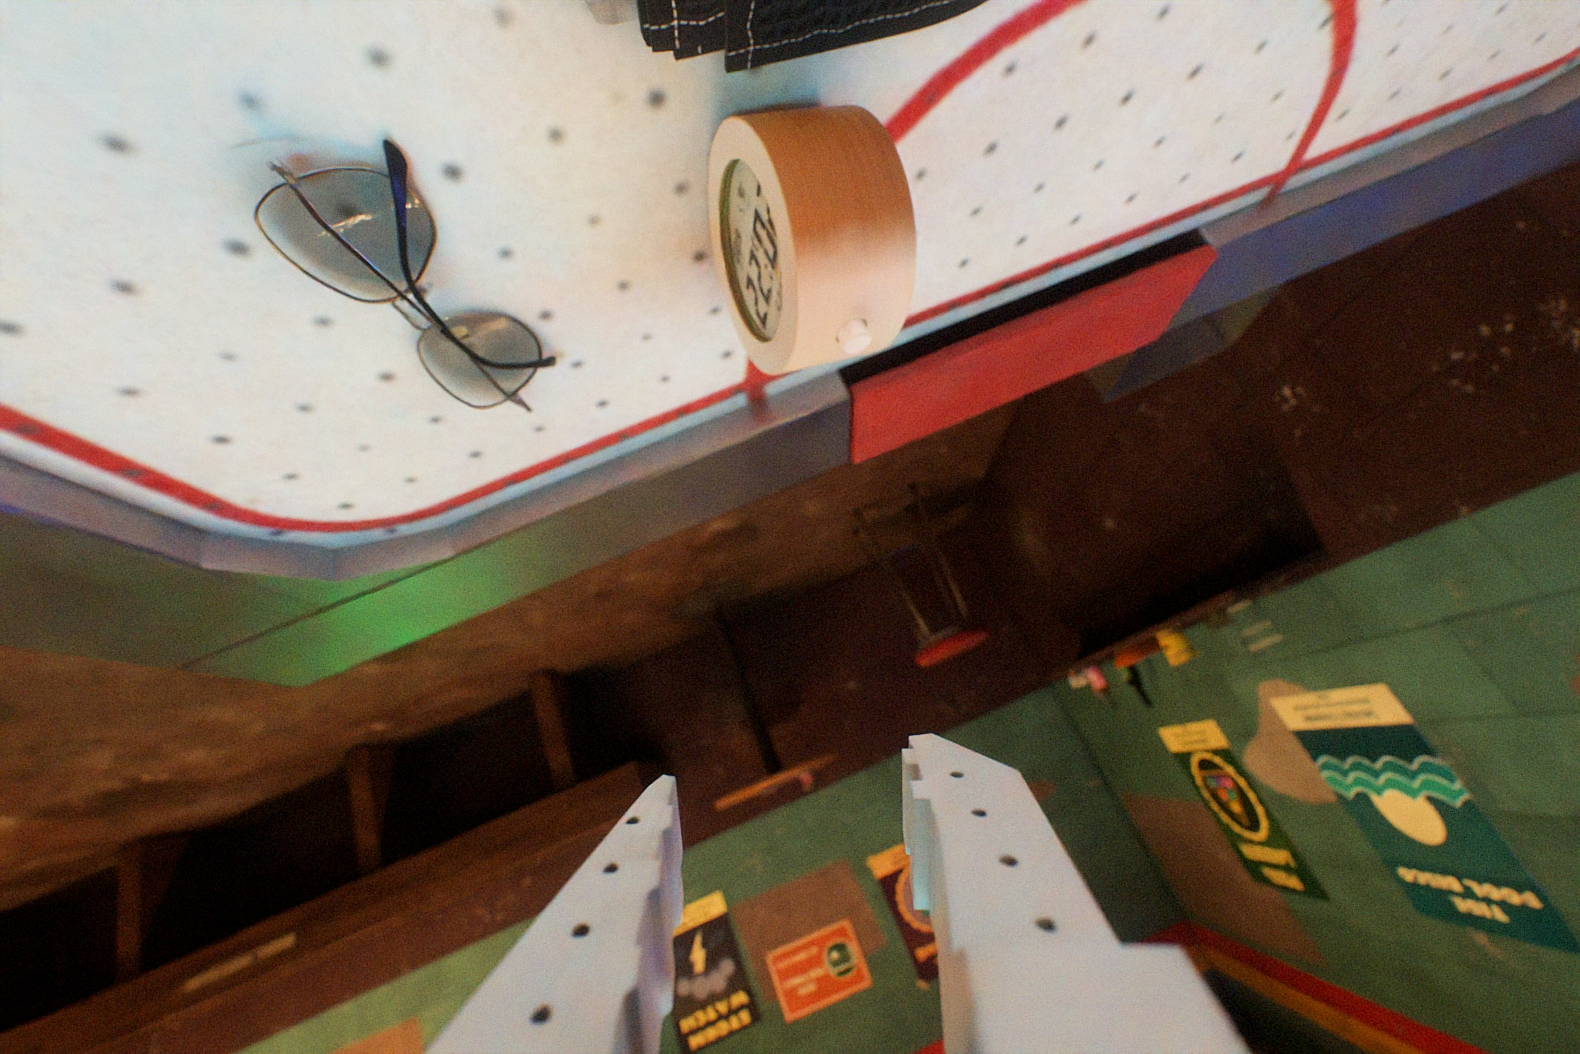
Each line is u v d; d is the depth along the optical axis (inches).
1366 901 72.07
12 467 9.42
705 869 129.97
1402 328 45.47
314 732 106.75
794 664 144.37
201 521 12.01
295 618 14.77
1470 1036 65.38
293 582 13.40
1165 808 109.94
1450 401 44.45
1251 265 18.29
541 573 17.57
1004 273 15.33
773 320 9.65
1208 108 13.05
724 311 12.70
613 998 2.34
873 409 16.55
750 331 10.24
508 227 9.32
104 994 106.56
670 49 7.33
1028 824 3.17
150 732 84.01
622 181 9.41
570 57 7.72
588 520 16.05
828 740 137.62
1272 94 13.46
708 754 138.47
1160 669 94.03
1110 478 87.22
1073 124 11.95
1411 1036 73.92
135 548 10.82
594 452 15.12
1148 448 77.09
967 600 146.70
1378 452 50.56
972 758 3.87
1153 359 56.13
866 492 110.44
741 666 122.84
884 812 131.38
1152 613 86.64
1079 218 14.58
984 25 9.49
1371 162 17.30
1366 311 47.29
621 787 112.52
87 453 9.83
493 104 7.84
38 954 126.52
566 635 113.62
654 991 2.90
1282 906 88.10
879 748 136.18
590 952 2.56
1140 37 10.82
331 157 7.65
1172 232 16.69
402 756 130.45
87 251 7.52
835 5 7.45
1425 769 57.88
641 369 13.23
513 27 7.24
